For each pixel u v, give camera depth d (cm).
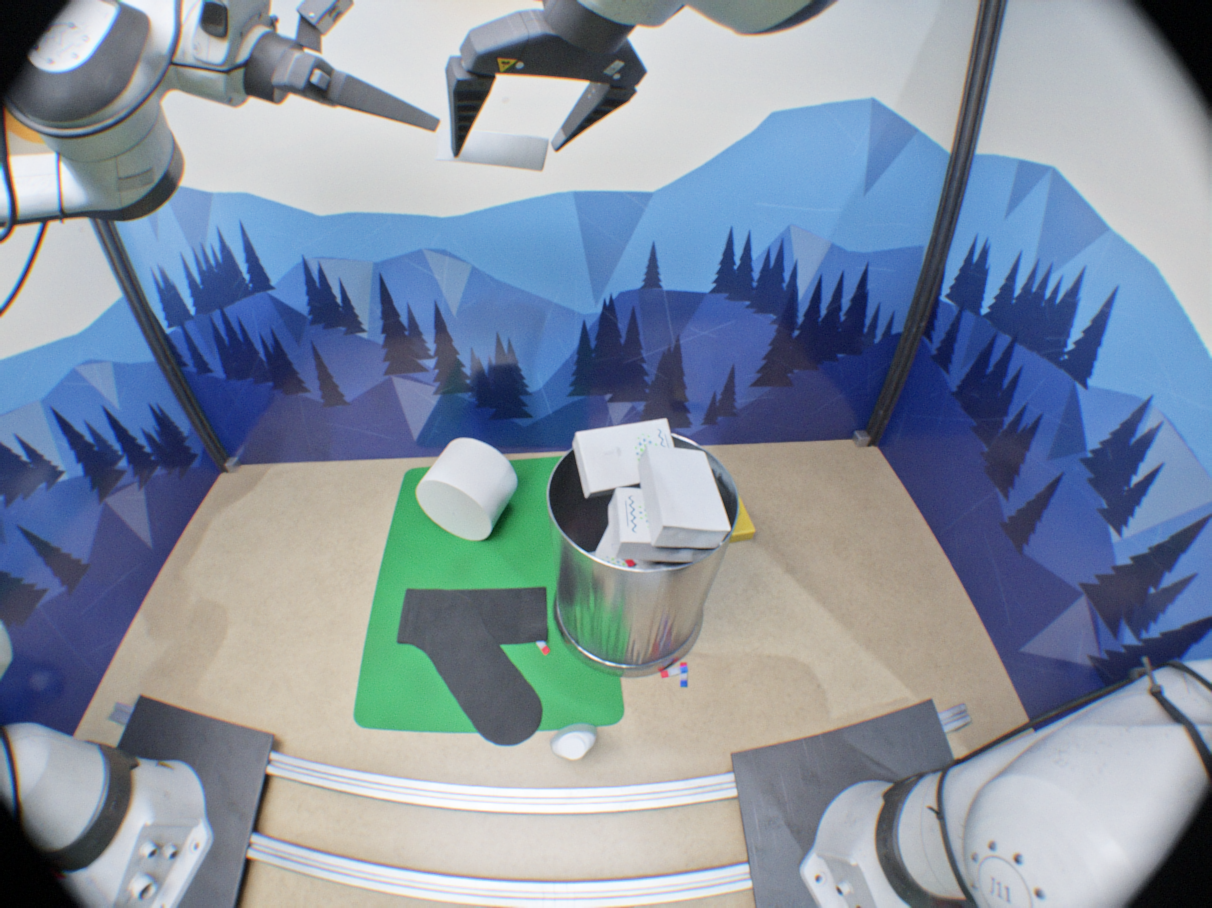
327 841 32.6
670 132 49.3
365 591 60.8
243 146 42.1
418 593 60.3
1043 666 38.4
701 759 43.5
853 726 41.4
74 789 17.1
